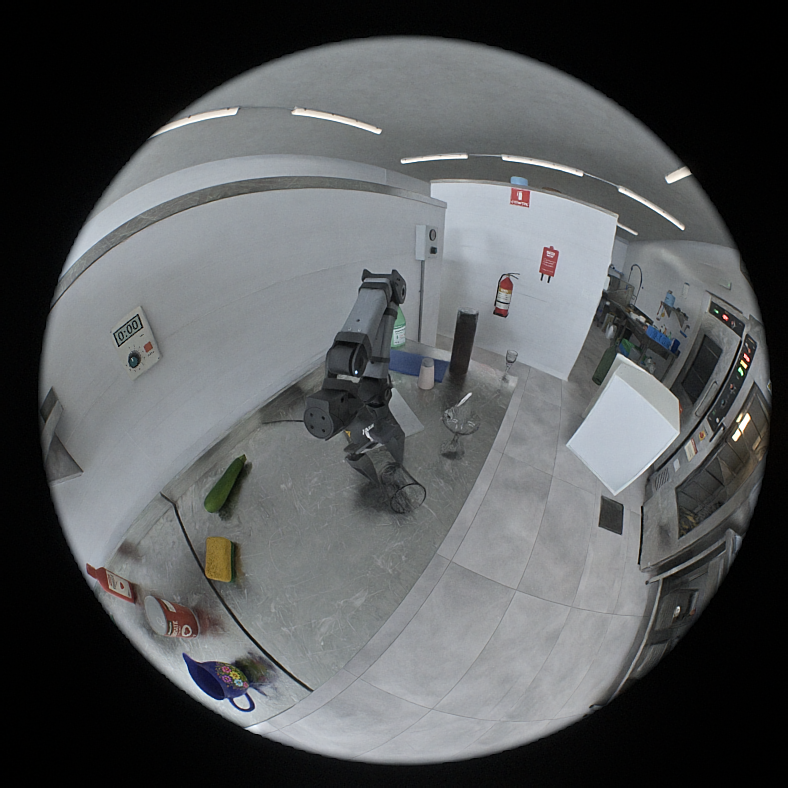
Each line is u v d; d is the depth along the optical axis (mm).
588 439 1393
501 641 619
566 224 1344
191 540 321
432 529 431
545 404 1997
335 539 406
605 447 1251
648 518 868
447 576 963
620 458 1129
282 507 448
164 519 330
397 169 2889
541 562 950
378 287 423
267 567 333
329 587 325
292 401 725
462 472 538
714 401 458
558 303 1909
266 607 262
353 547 396
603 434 1254
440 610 813
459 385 799
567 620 607
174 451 415
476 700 312
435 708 298
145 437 317
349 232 668
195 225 251
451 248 2227
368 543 405
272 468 526
